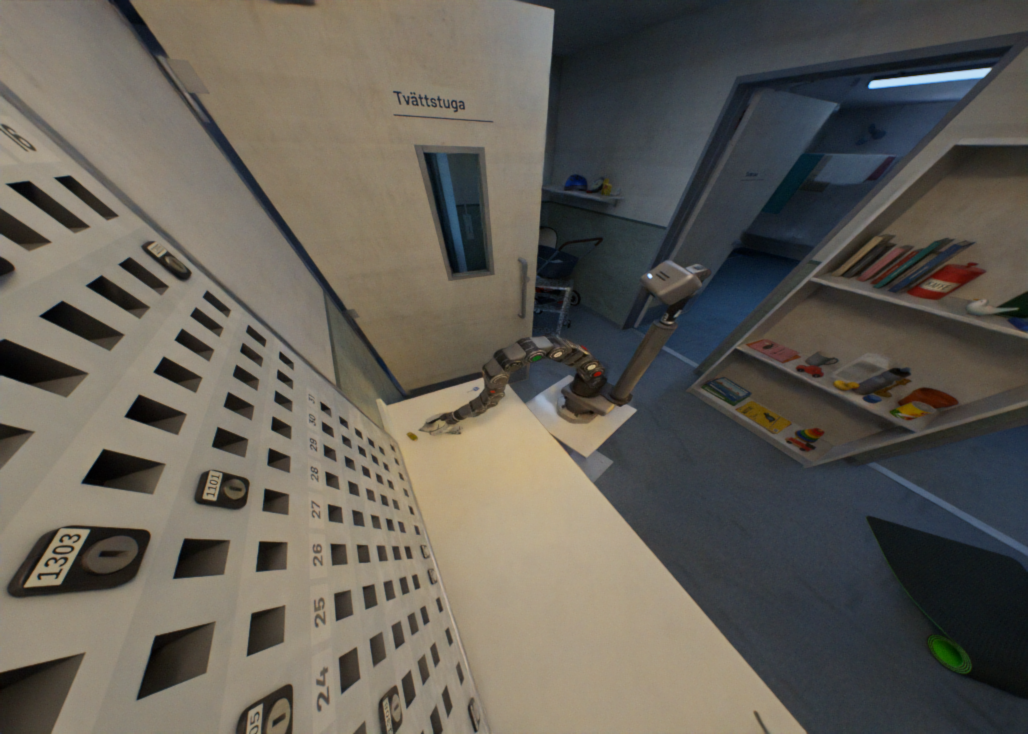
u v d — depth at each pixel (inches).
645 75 66.34
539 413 39.65
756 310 68.64
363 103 27.45
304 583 7.13
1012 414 44.42
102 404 4.86
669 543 51.77
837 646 41.35
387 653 8.91
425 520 25.77
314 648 6.44
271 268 22.62
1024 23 32.05
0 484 3.40
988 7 33.22
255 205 27.61
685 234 81.40
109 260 6.46
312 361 20.84
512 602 21.25
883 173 127.94
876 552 51.44
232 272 15.85
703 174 67.74
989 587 47.43
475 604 21.10
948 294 44.02
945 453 69.45
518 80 30.81
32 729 2.93
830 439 67.05
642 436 71.30
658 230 81.06
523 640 19.61
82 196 6.93
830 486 61.64
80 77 11.69
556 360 25.41
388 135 30.01
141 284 6.99
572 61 80.17
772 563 49.63
